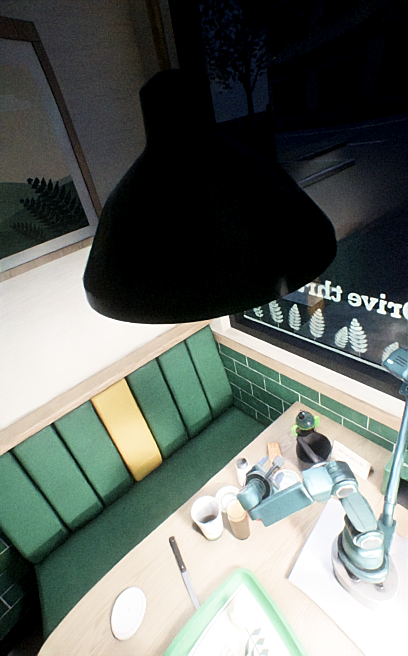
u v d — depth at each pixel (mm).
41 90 1075
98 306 390
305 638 871
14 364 1275
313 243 359
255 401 1795
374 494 1100
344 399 1252
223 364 1869
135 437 1571
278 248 338
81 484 1452
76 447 1413
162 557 1074
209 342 1736
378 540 795
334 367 1310
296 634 863
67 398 1375
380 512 1052
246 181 344
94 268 397
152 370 1565
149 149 380
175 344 1595
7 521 1300
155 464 1686
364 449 1241
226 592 956
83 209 1261
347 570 902
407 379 889
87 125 1185
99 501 1533
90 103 1170
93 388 1396
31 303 1249
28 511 1339
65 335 1365
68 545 1472
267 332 1548
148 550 1101
